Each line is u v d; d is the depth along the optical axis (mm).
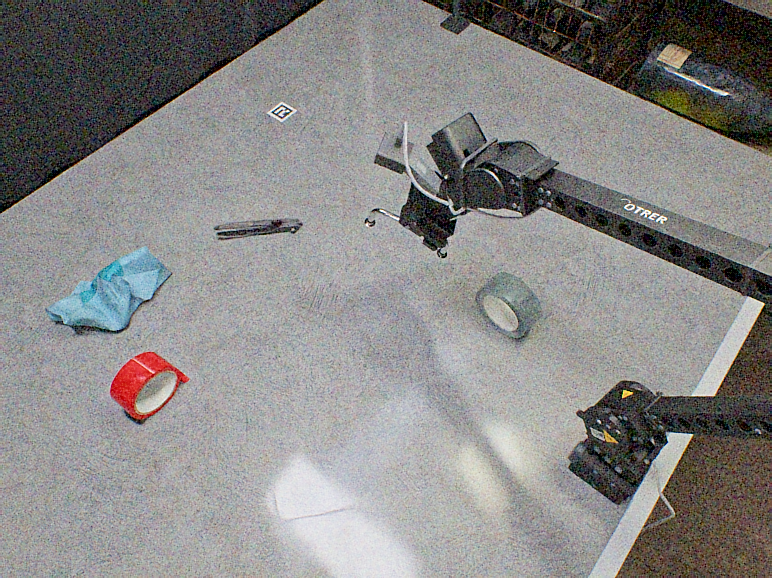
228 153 1273
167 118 1338
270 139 1295
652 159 1246
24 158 1177
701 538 1622
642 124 1306
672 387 960
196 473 893
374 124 1318
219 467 897
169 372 916
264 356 1001
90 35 1147
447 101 1358
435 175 778
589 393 956
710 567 1582
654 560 1593
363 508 861
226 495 874
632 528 844
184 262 1113
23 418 945
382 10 1563
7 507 869
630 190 1198
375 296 1065
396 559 823
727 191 1194
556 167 1237
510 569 814
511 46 1469
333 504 865
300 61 1447
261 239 1141
